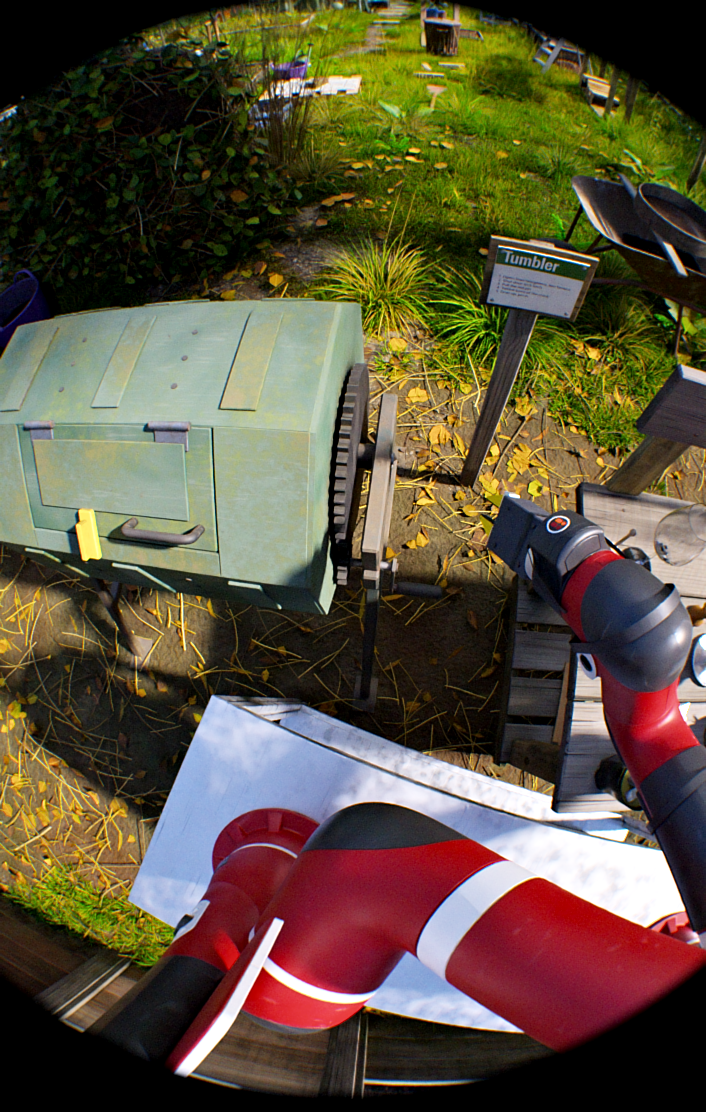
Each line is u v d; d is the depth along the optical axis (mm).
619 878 594
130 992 218
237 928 367
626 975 155
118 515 707
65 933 1253
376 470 839
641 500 813
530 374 1846
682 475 1657
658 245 1594
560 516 449
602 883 596
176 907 632
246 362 643
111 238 1885
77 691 1590
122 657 1619
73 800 1463
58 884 1353
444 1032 1031
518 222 2131
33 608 1695
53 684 1601
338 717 1522
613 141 2457
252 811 676
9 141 1235
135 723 1548
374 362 1894
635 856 603
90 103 1159
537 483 1702
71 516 723
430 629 1585
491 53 3070
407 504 1714
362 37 3717
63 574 1680
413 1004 552
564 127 2523
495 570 1626
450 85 2762
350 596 1629
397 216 2174
